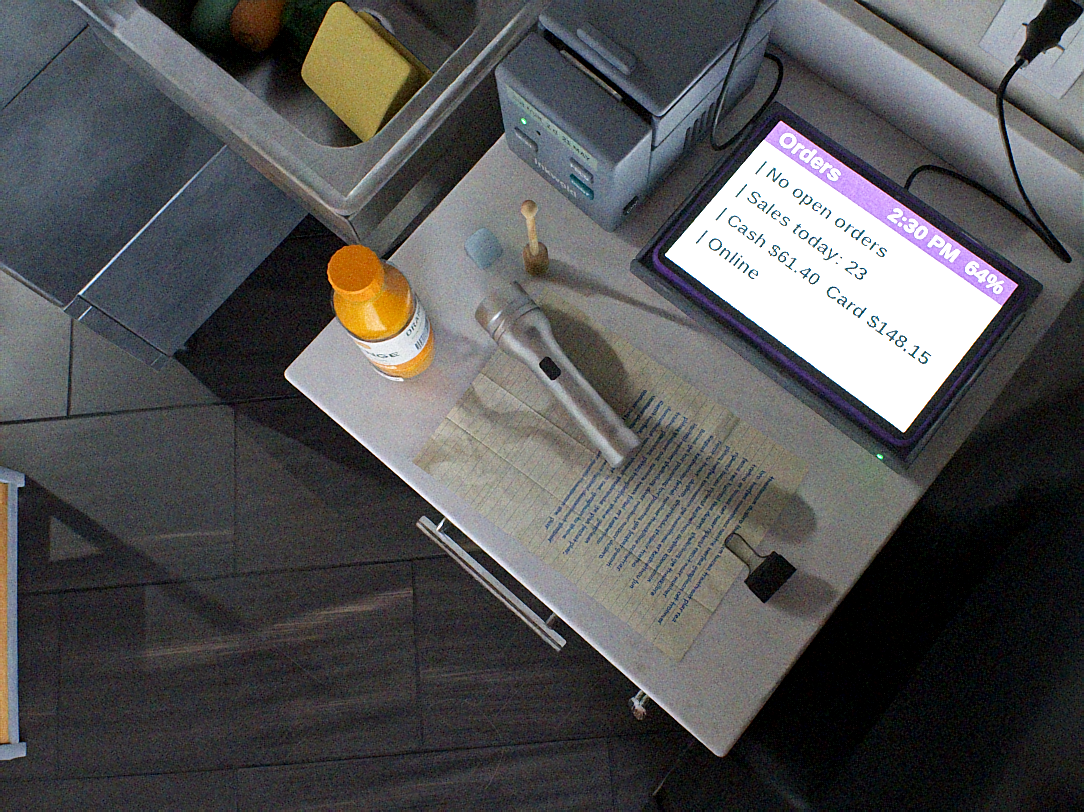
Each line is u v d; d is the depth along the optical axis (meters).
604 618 0.704
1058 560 0.620
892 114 0.781
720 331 0.734
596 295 0.769
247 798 1.537
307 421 1.691
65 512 1.670
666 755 1.523
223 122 0.880
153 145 1.266
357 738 1.552
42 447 1.702
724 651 0.695
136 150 1.246
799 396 0.727
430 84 0.878
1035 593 0.615
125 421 1.707
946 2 0.679
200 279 1.547
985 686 0.579
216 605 1.617
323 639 1.594
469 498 0.731
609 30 0.680
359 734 1.554
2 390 1.733
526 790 1.520
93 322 1.401
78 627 1.619
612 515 0.722
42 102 1.075
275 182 0.957
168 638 1.607
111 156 1.217
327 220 0.920
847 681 0.877
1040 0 0.606
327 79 0.941
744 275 0.742
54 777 1.560
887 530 0.711
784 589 0.704
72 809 1.545
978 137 0.732
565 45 0.735
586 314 0.764
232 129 0.877
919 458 0.723
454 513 0.729
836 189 0.756
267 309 1.748
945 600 0.784
